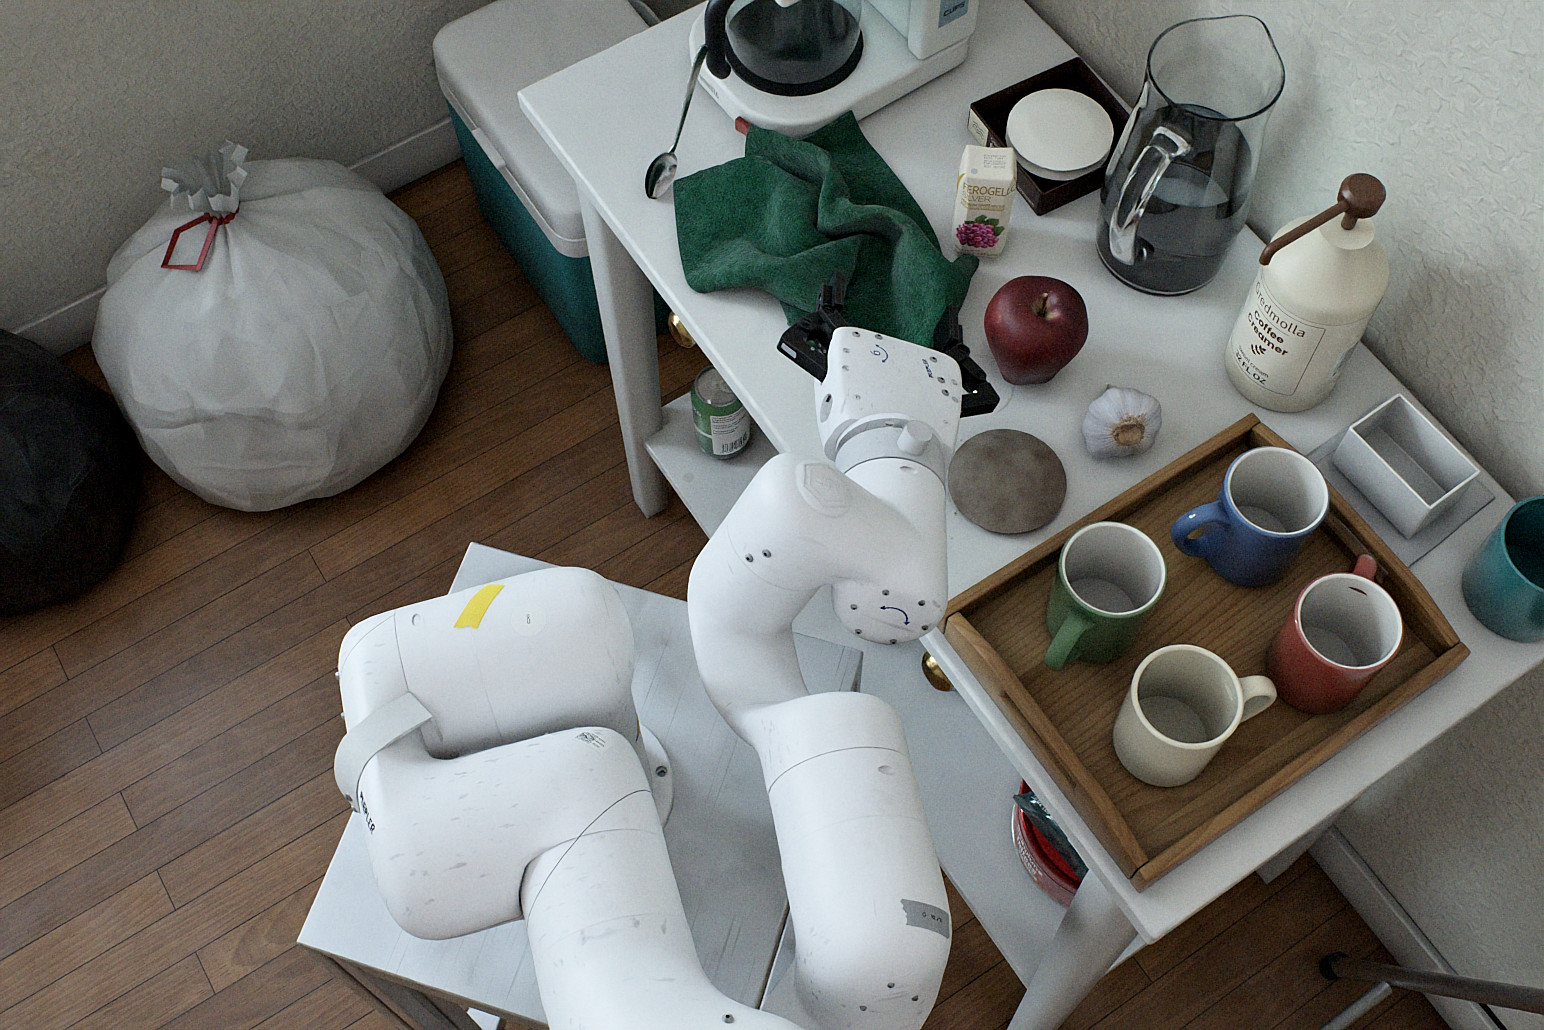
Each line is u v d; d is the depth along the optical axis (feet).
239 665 6.552
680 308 4.338
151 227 6.187
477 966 3.735
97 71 6.270
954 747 5.665
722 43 4.301
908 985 2.737
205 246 6.003
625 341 5.627
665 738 3.994
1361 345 4.253
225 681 6.519
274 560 6.776
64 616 6.664
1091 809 3.562
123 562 6.780
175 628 6.633
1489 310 3.848
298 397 6.200
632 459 6.480
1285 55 4.031
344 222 6.270
